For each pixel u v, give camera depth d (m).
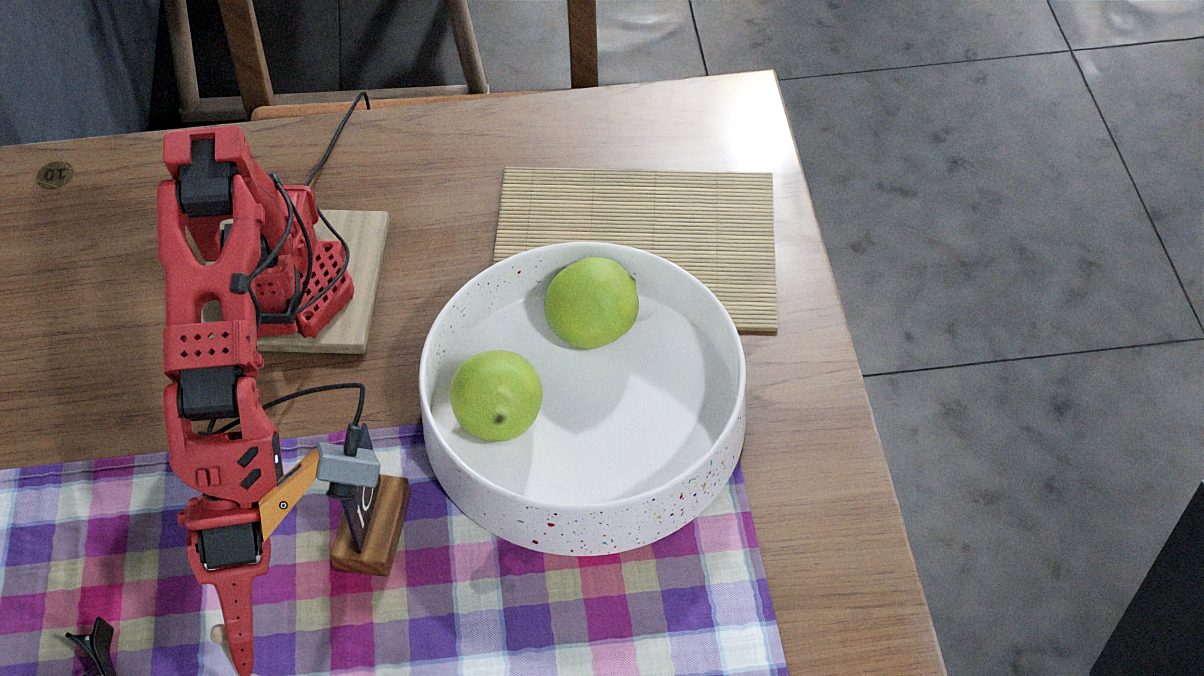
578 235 1.203
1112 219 2.185
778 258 1.188
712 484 1.030
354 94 2.357
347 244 1.193
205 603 1.011
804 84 2.380
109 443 1.096
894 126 2.316
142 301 1.179
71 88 1.949
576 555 1.024
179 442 0.874
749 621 0.992
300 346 1.135
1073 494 1.900
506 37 2.469
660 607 1.000
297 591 1.015
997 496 1.901
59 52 1.912
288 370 1.133
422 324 1.156
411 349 1.142
